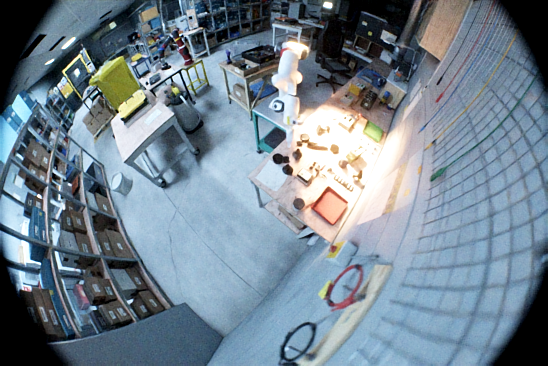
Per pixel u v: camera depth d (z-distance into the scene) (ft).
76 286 2.351
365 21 6.201
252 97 7.168
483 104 0.508
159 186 5.680
